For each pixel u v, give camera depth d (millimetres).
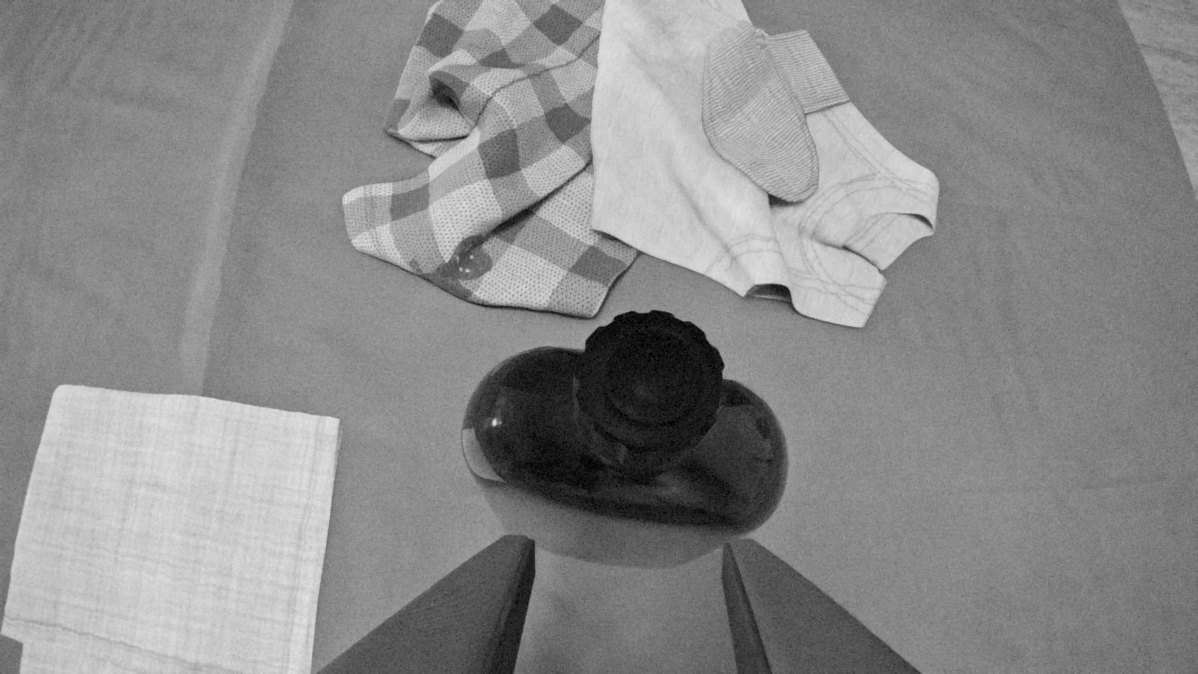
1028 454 381
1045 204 437
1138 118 473
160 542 332
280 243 399
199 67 439
